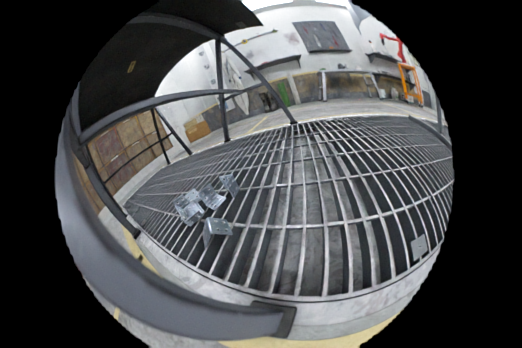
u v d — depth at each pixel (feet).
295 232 0.727
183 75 6.510
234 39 4.385
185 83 6.953
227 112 7.878
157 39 0.641
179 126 7.932
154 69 1.538
